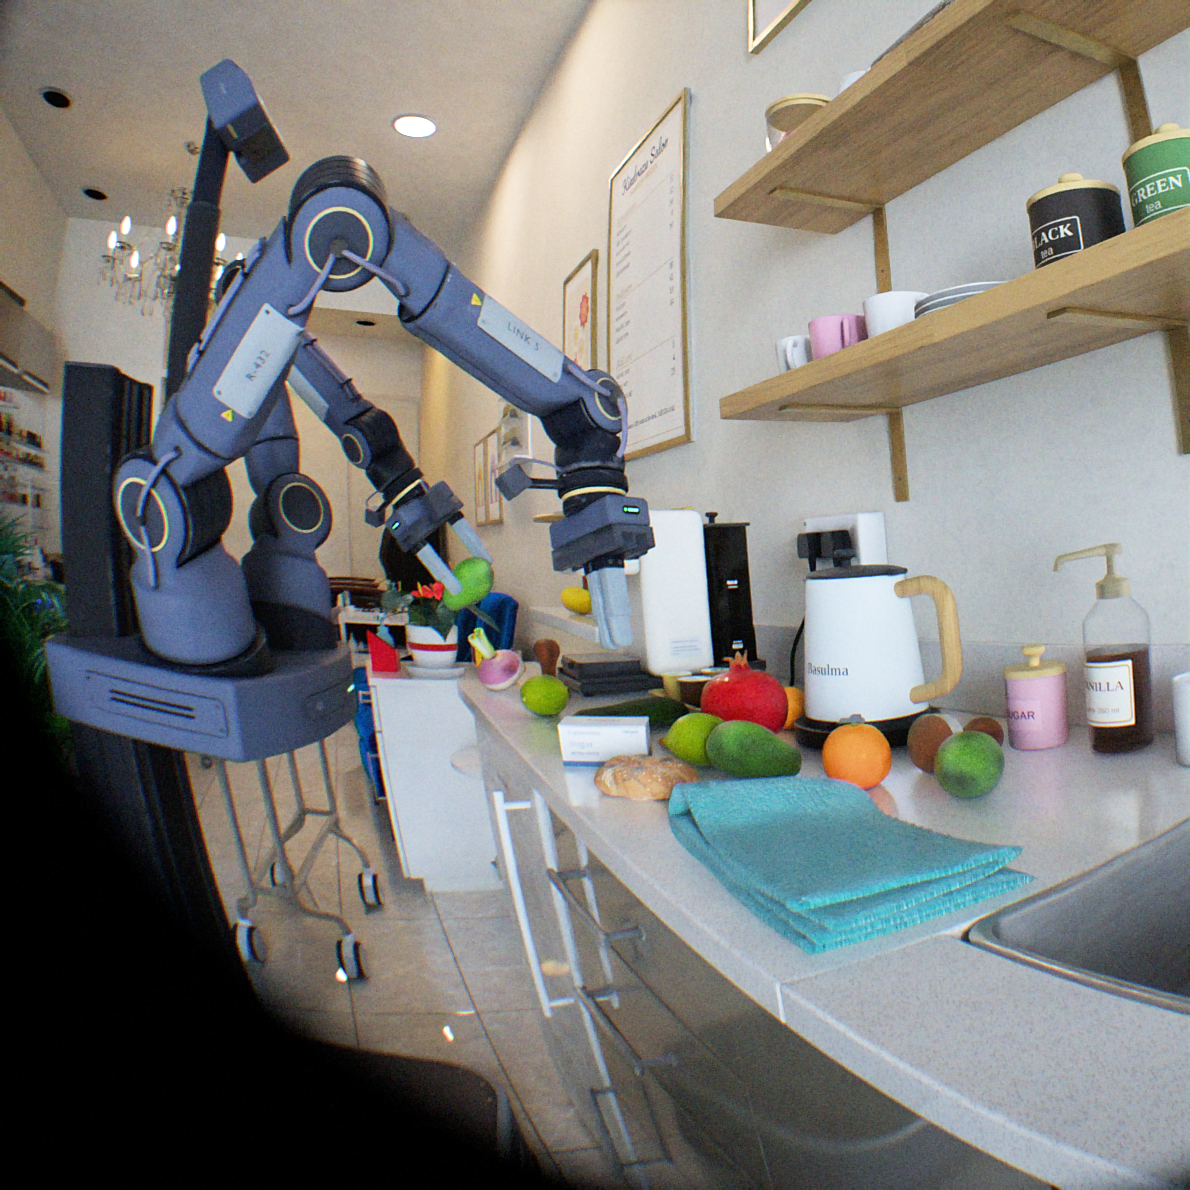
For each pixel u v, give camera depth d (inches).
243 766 101.30
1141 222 26.83
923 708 33.98
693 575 50.51
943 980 12.12
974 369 36.65
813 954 13.55
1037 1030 9.83
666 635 48.33
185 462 21.57
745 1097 15.16
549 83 129.67
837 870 16.71
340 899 63.15
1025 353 34.30
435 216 180.10
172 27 94.10
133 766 21.36
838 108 38.05
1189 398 30.75
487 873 77.03
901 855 17.48
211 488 23.60
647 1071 21.41
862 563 44.14
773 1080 13.90
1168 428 31.66
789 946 13.95
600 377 32.07
